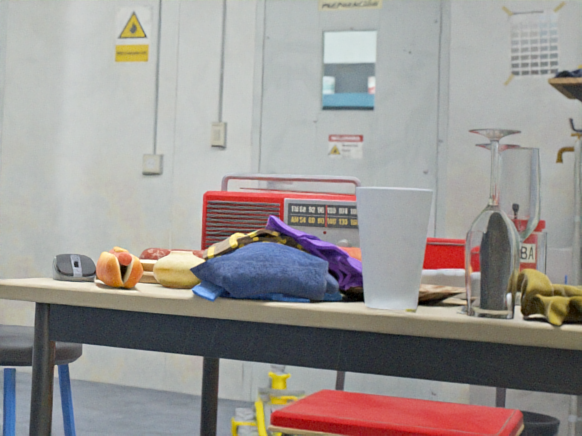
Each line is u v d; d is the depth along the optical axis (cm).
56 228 634.1
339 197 213.2
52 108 641.5
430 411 242.1
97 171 624.6
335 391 265.3
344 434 227.1
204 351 158.9
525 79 521.9
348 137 559.3
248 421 458.2
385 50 554.0
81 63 634.8
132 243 611.0
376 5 557.8
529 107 520.1
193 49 602.9
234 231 219.4
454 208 532.5
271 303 150.2
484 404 420.1
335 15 567.4
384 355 147.6
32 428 169.8
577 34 512.6
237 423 453.9
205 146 595.3
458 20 538.4
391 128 549.6
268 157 578.3
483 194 526.8
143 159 606.3
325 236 212.5
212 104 595.3
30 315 637.7
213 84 595.9
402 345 146.6
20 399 546.8
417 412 240.0
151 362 600.2
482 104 530.2
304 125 570.6
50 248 634.9
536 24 521.2
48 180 639.0
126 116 618.8
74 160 632.1
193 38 603.4
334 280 155.8
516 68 524.0
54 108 640.8
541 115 517.3
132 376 604.8
